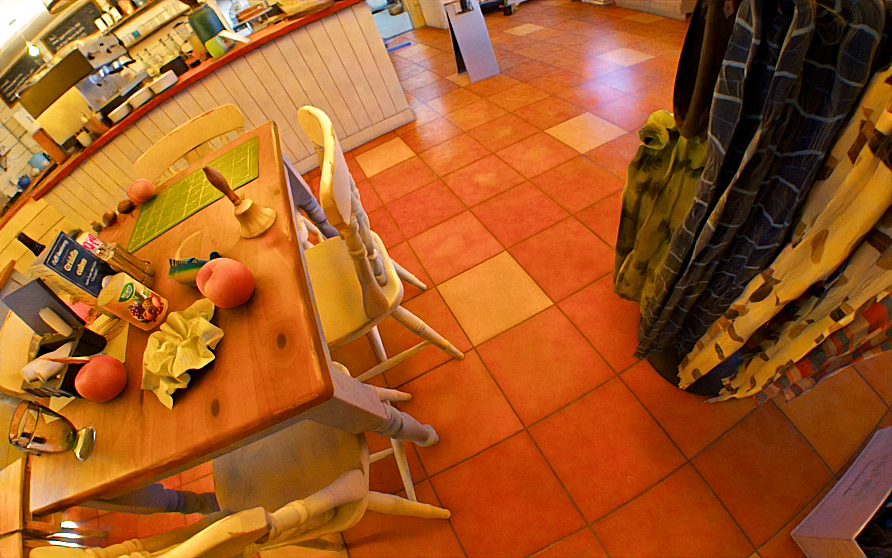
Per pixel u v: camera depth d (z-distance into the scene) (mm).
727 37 306
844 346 385
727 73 298
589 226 1368
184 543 220
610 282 1193
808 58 219
